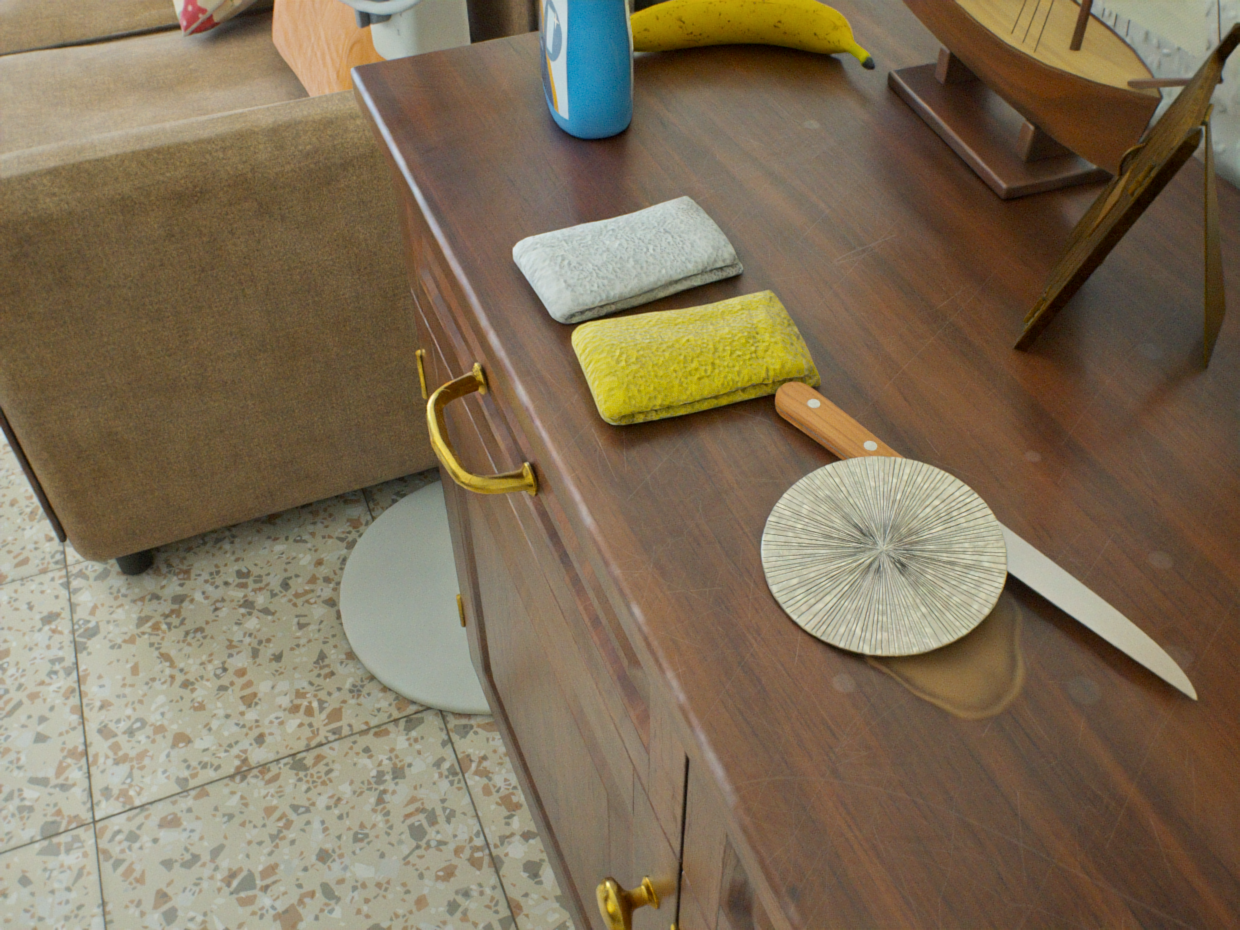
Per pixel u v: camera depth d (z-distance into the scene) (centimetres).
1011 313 63.8
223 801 136.6
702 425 58.0
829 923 40.8
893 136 76.5
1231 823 43.3
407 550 158.6
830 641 48.6
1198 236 68.6
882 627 48.8
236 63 169.0
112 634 153.1
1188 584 50.9
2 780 138.6
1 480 172.3
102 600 156.9
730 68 82.9
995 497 54.5
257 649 151.3
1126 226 54.2
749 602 50.4
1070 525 53.3
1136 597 50.5
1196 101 54.2
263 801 136.5
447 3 100.0
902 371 60.6
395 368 149.6
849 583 50.2
